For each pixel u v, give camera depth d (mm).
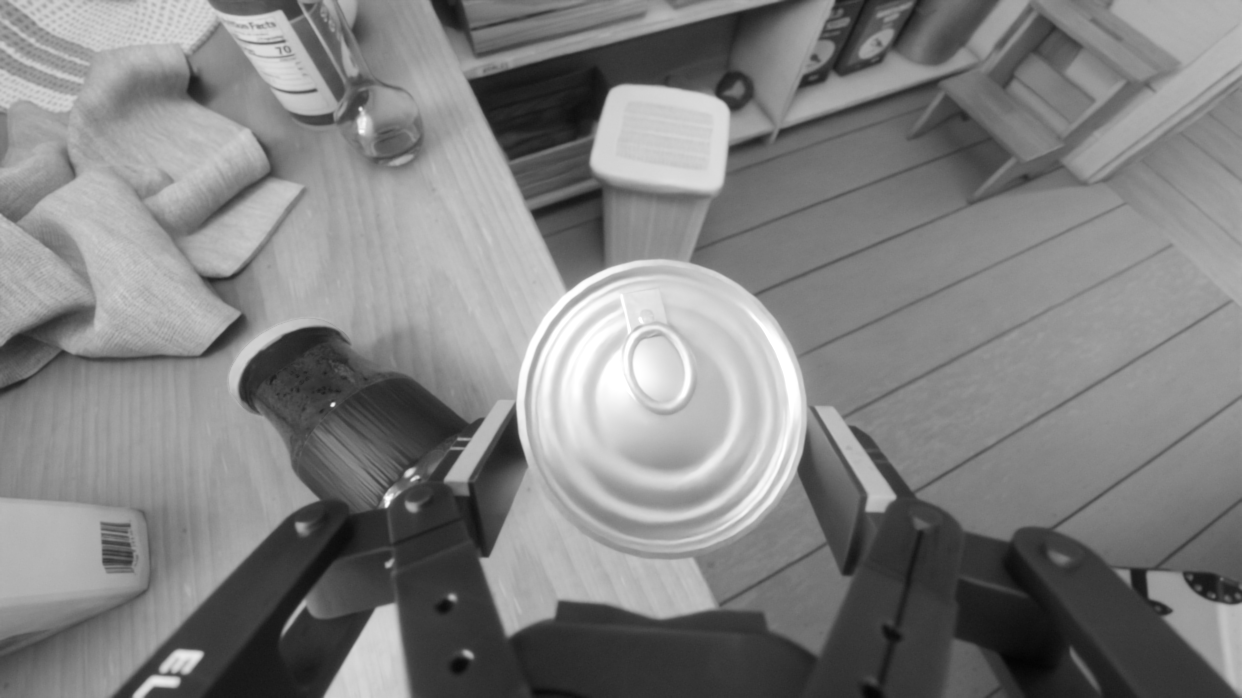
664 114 1081
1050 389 1292
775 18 1377
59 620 218
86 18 442
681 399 114
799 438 115
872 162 1643
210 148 373
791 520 1118
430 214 358
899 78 1697
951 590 64
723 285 122
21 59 413
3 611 183
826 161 1636
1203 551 1120
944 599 58
